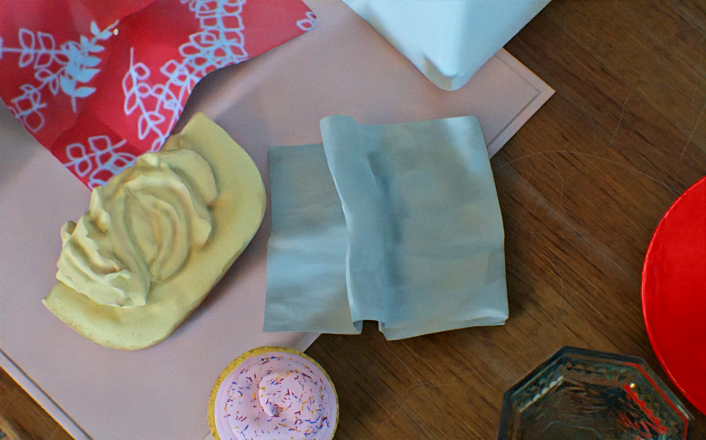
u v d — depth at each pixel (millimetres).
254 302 748
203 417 731
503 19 750
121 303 702
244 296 749
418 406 731
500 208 761
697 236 737
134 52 775
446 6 683
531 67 784
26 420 734
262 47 774
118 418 732
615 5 793
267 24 780
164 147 726
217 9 780
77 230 705
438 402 732
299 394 678
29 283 754
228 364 738
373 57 786
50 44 773
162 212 715
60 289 721
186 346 742
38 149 775
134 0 796
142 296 704
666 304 726
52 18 773
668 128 771
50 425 733
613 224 757
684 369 715
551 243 754
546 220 758
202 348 741
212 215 729
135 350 742
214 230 725
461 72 759
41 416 735
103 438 729
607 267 750
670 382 732
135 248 710
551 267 751
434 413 730
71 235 707
